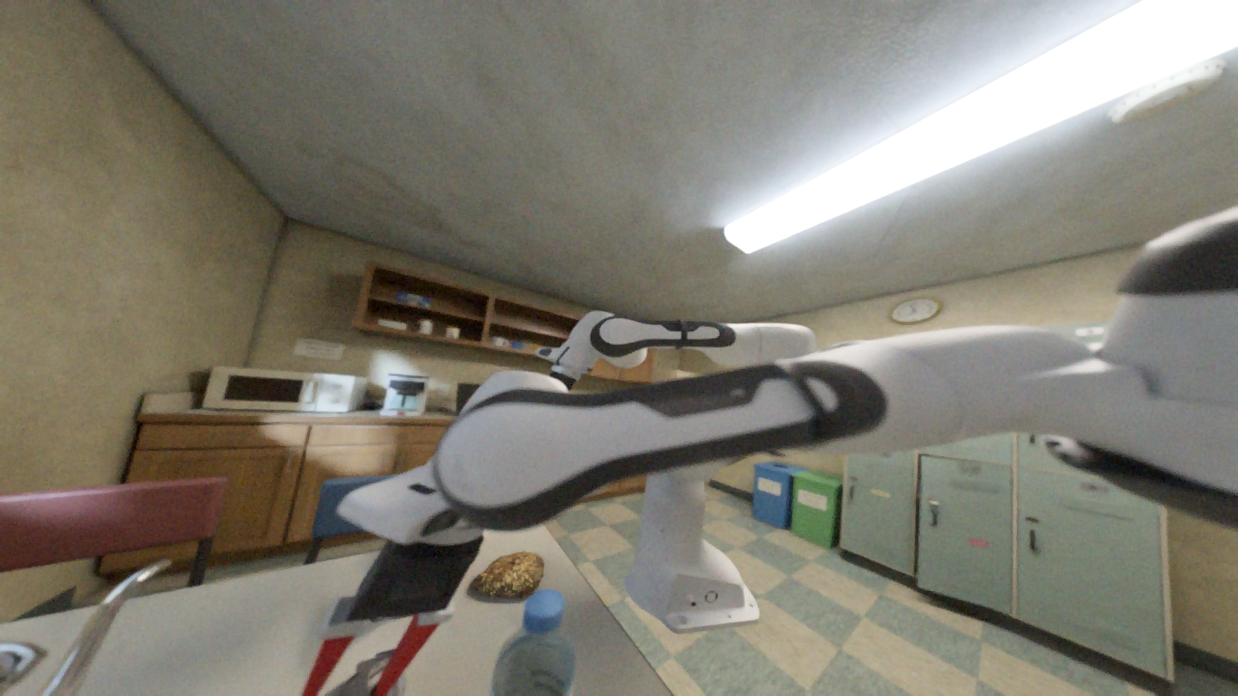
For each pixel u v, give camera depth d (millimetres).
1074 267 1418
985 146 846
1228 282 109
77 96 726
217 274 1253
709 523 2022
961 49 672
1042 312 1473
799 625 1120
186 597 377
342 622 195
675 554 427
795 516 1956
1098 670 1019
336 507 676
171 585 1067
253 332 1560
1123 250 1320
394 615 206
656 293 2341
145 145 892
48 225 721
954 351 166
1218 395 118
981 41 655
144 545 572
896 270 1682
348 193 1380
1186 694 950
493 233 1632
